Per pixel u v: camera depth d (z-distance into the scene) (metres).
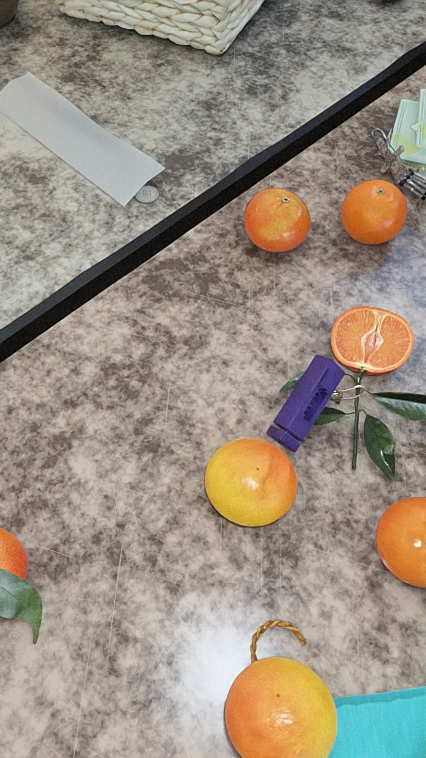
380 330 0.471
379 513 0.435
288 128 0.638
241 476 0.389
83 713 0.372
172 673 0.383
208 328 0.515
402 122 0.601
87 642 0.392
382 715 0.370
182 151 0.620
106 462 0.454
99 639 0.393
